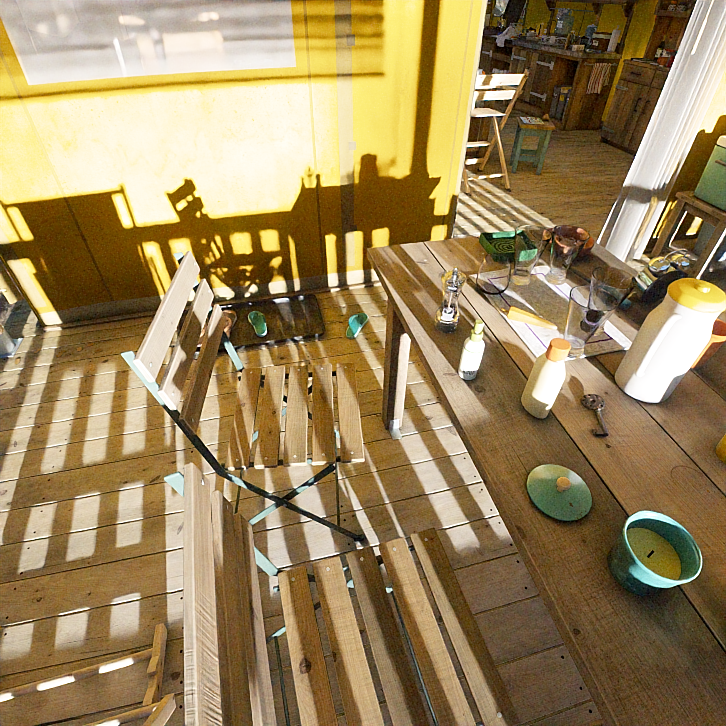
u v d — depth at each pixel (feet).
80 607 3.970
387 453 5.356
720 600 1.800
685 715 1.497
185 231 6.838
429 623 2.596
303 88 5.877
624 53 16.255
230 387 6.223
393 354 4.704
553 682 3.537
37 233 6.264
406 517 4.708
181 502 4.833
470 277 3.841
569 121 17.541
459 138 6.865
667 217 9.057
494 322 3.344
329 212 7.195
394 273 3.904
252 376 4.253
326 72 5.796
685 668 1.612
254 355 6.759
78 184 5.977
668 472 2.305
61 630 3.814
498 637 3.810
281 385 4.159
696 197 8.136
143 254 6.919
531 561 1.964
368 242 7.755
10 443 5.432
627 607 1.792
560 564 1.939
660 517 1.832
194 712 1.252
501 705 2.276
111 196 6.200
